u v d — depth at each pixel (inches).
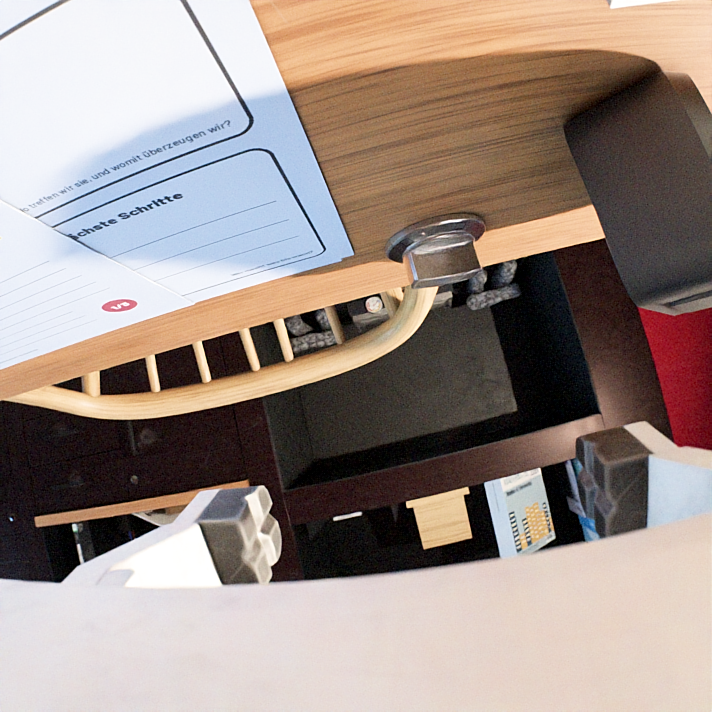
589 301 49.23
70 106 3.91
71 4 2.86
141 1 3.07
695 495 2.58
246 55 4.00
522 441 48.23
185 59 3.83
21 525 54.65
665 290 5.39
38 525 53.66
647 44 4.66
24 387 13.57
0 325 8.30
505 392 67.04
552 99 5.68
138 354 13.33
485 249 11.42
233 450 52.21
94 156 4.75
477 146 6.62
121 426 54.48
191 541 3.31
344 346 25.35
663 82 4.85
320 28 3.92
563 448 47.52
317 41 4.07
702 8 4.01
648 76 5.32
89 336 10.45
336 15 3.80
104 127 4.37
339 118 5.37
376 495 49.46
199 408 26.73
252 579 3.46
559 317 53.64
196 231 7.17
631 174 5.26
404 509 64.73
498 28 4.27
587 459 3.39
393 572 63.65
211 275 9.03
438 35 4.27
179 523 3.41
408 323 22.37
